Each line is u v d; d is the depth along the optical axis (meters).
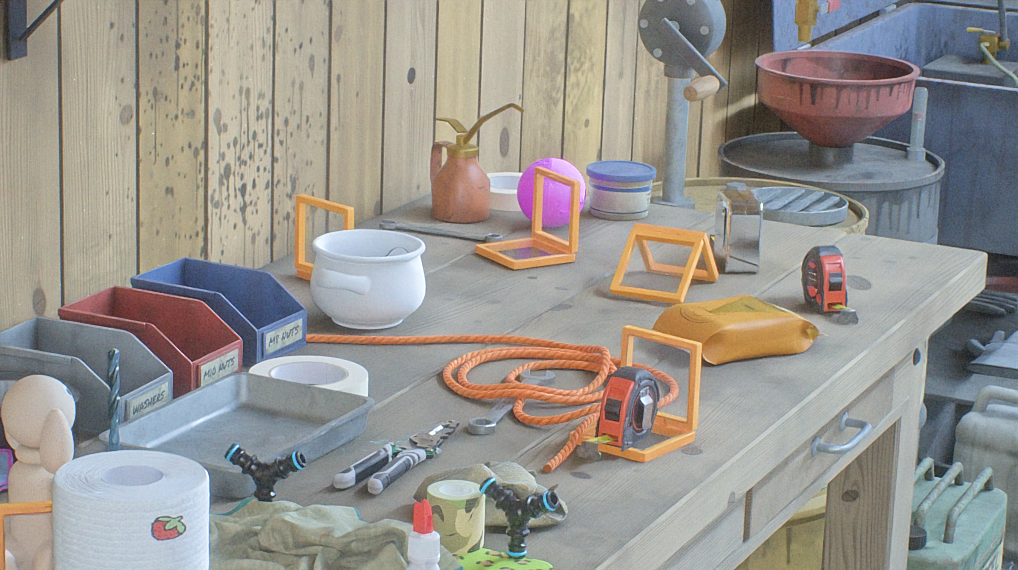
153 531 1.713
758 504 2.755
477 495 2.271
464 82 3.615
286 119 3.178
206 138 3.020
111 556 1.713
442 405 2.678
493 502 2.351
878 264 3.274
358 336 2.870
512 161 3.799
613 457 2.543
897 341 3.025
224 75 3.032
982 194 4.359
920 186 4.066
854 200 3.894
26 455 2.151
